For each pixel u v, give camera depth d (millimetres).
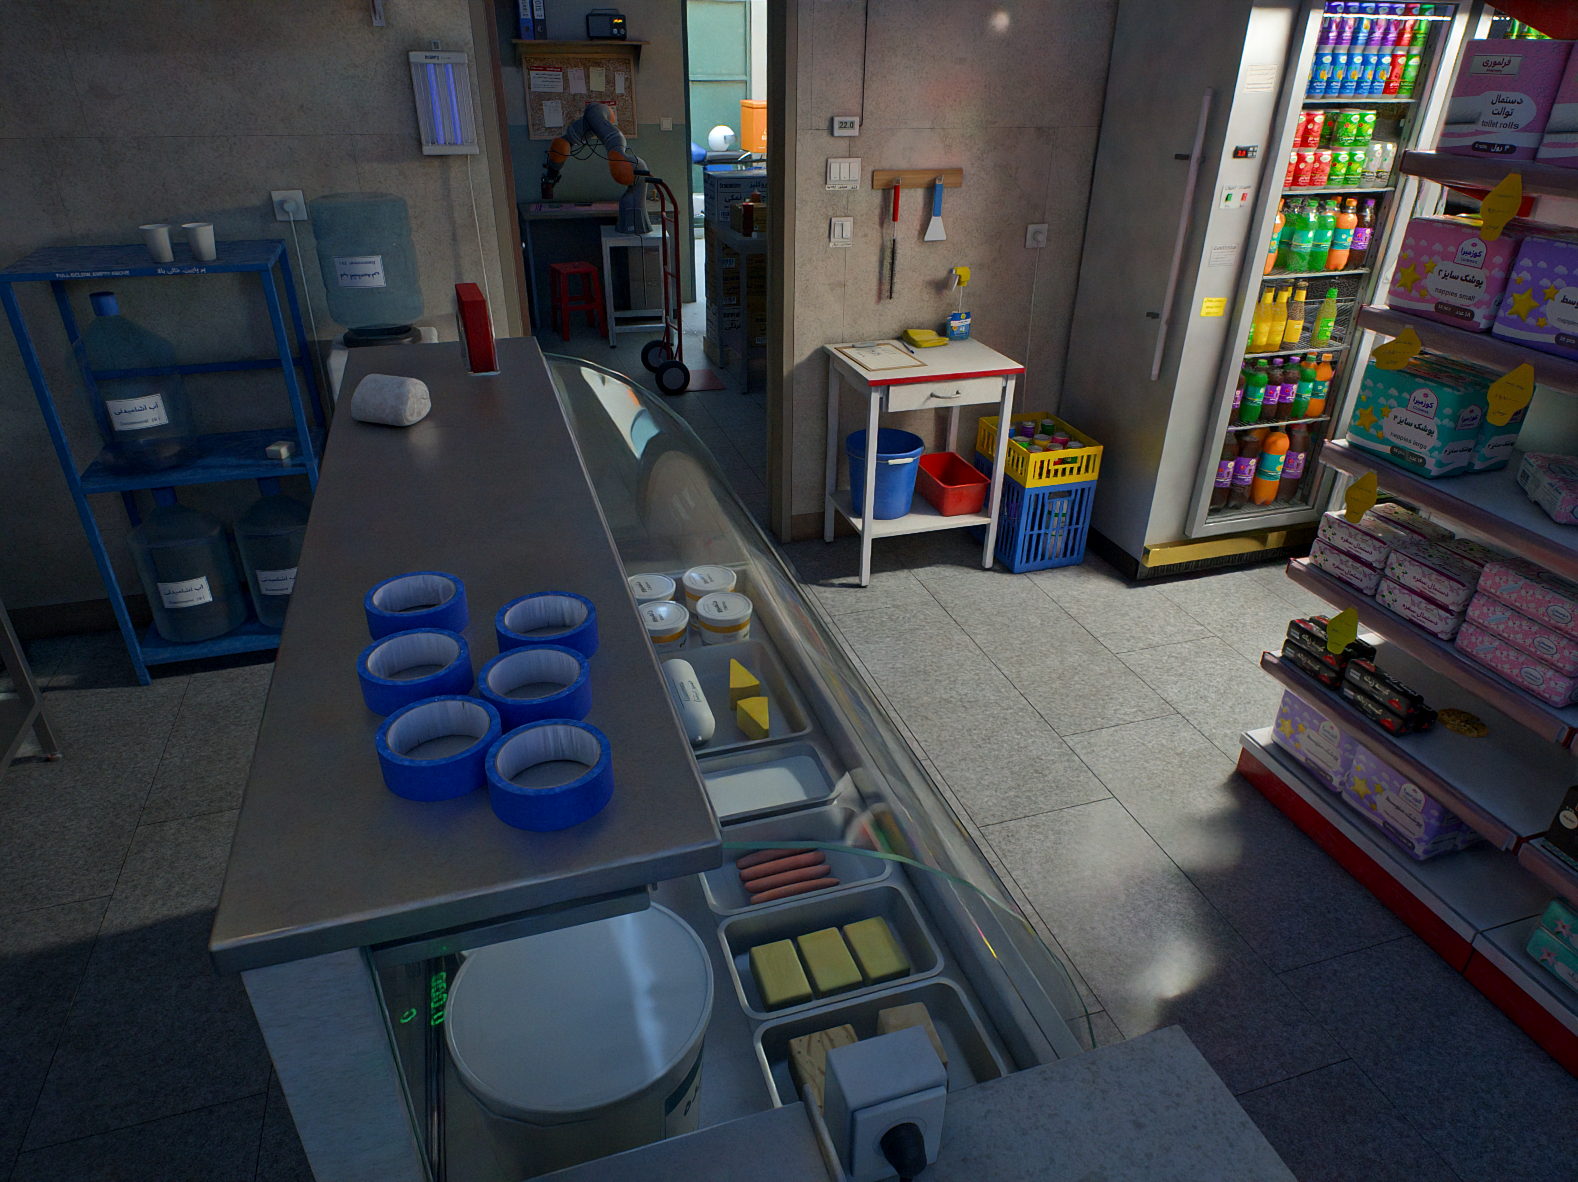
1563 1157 1851
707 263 6205
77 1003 2102
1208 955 2252
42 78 2689
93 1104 1905
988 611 3602
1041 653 3358
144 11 2690
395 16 2863
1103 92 3603
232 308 3078
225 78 2810
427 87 2898
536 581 1098
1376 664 2579
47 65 2680
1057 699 3124
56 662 3232
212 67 2790
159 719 2972
